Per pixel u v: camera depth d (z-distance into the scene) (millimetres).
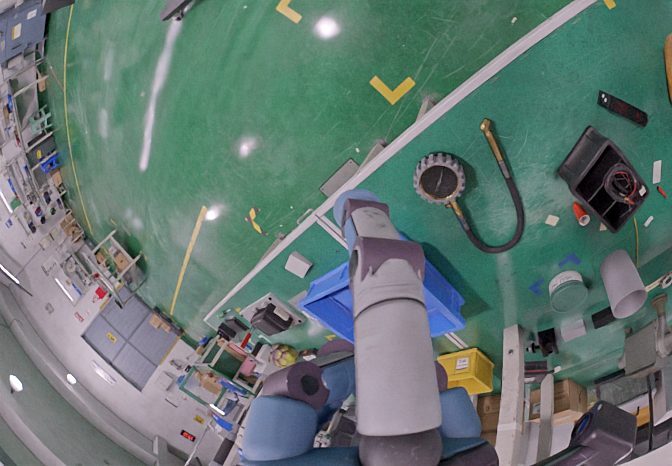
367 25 839
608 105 170
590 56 164
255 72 1123
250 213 1811
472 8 650
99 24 1036
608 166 204
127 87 1420
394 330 55
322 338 837
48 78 1699
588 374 518
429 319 527
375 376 51
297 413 60
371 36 867
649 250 248
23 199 2849
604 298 354
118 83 1417
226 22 962
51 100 2001
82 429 1992
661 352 201
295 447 52
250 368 3459
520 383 388
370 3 770
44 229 4152
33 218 3490
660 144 157
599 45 146
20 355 1725
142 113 1548
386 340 54
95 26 1050
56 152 3003
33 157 2303
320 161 1350
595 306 375
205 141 1525
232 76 1169
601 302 363
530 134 269
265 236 1914
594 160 199
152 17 983
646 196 176
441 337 611
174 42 1092
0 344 1193
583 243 319
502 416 357
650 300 290
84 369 4053
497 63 233
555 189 296
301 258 581
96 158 2295
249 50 1048
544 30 177
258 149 1431
